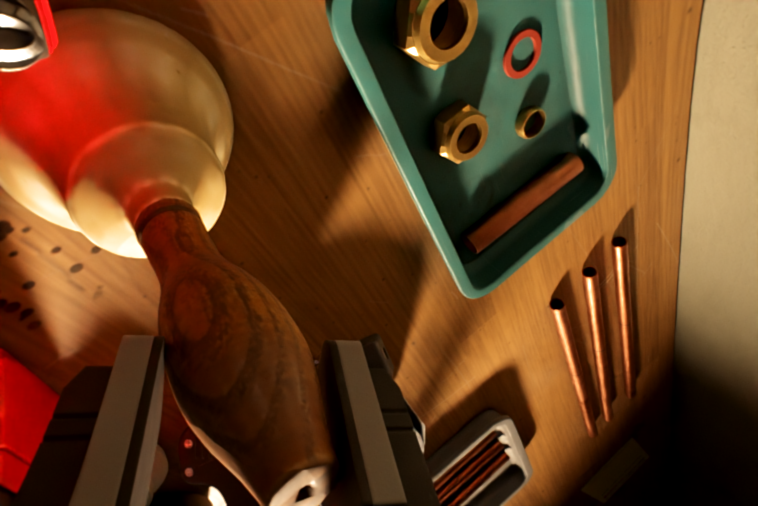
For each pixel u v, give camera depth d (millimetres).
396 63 236
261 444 81
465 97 267
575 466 693
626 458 794
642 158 391
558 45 282
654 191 426
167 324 101
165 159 148
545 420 559
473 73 262
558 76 294
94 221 149
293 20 207
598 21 262
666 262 509
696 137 409
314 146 240
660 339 611
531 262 387
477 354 416
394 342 350
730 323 535
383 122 226
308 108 229
